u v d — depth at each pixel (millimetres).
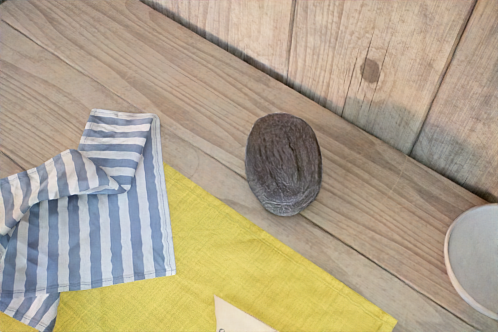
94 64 797
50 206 670
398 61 658
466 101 637
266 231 669
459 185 736
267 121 706
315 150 685
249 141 690
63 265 630
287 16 720
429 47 619
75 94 768
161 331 602
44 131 734
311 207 688
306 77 777
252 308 618
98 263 639
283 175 664
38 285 618
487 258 648
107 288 625
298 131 699
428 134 708
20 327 599
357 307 622
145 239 656
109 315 609
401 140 746
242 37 803
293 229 671
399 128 733
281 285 633
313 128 751
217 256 649
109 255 644
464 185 730
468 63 602
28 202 646
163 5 867
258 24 764
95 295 620
